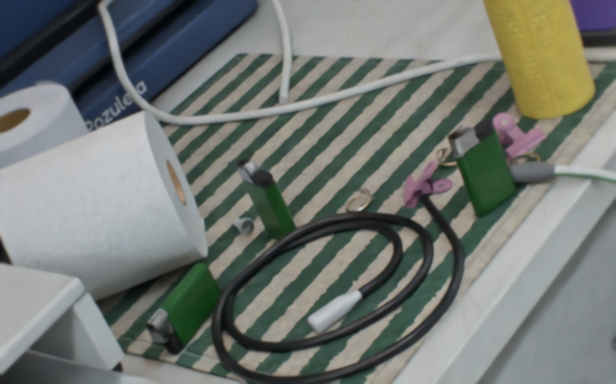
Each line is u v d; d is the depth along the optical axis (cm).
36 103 101.7
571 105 91.5
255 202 91.1
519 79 91.5
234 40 125.0
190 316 85.5
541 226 82.8
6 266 79.7
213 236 95.9
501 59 101.7
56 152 90.7
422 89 102.8
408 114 100.4
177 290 85.1
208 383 82.0
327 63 112.8
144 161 87.4
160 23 124.2
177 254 89.6
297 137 103.8
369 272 85.1
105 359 77.4
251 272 88.6
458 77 102.3
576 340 87.8
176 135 112.0
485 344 77.8
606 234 89.5
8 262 101.9
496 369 81.0
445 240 84.9
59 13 125.5
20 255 87.7
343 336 80.1
